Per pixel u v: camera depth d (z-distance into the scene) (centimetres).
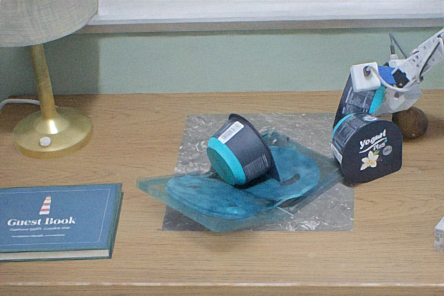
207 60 195.1
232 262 162.6
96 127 191.9
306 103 193.4
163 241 167.3
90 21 189.3
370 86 165.5
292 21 186.6
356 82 165.4
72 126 188.5
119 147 186.9
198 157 183.1
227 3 187.0
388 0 184.4
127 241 167.9
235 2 186.9
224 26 189.6
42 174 182.5
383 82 164.4
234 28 189.8
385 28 188.6
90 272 163.0
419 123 181.4
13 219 170.5
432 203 170.1
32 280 162.5
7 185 180.8
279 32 190.7
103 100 198.4
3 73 199.9
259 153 169.8
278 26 188.9
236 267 161.7
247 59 194.3
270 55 193.5
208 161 182.0
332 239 165.1
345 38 190.4
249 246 165.1
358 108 179.5
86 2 171.8
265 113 191.7
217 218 170.5
